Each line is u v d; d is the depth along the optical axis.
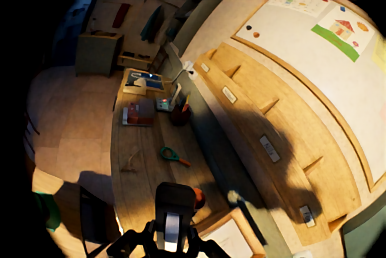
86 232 0.199
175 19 1.009
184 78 0.828
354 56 0.115
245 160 0.457
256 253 0.271
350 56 0.129
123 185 0.280
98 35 0.650
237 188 0.479
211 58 0.598
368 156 0.119
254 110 0.342
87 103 0.885
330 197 0.201
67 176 0.381
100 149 0.803
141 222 0.240
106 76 1.342
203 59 0.535
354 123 0.164
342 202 0.162
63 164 0.387
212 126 0.577
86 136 0.732
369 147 0.118
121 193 0.259
